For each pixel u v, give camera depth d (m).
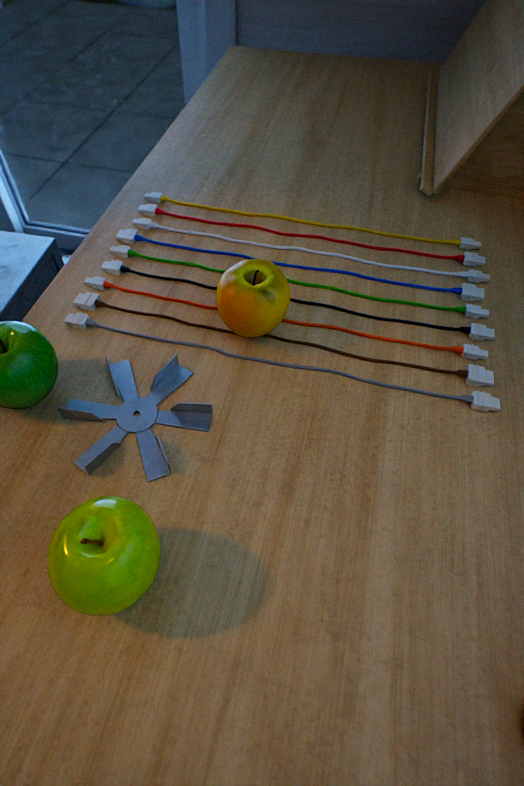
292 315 0.550
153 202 0.695
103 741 0.313
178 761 0.306
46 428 0.460
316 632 0.350
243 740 0.312
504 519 0.401
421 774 0.302
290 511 0.407
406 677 0.332
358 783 0.299
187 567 0.379
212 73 0.982
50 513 0.407
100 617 0.357
